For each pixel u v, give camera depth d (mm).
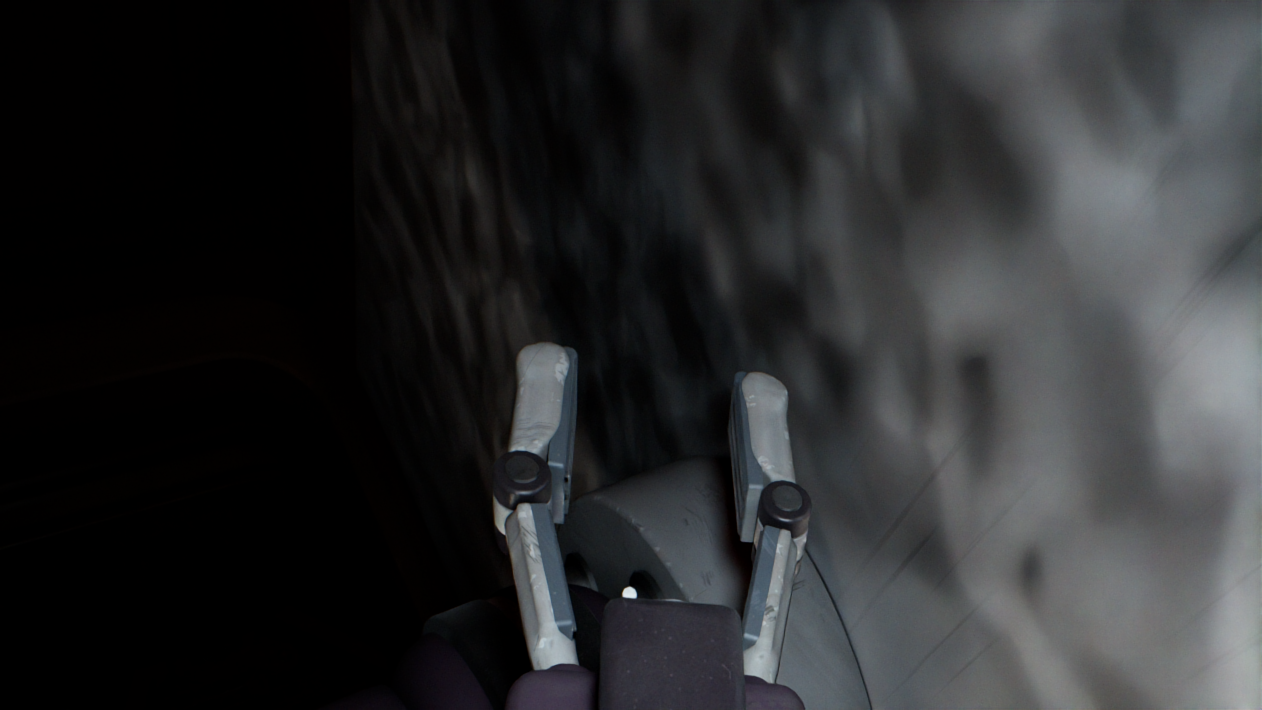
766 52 312
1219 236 217
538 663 218
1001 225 261
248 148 907
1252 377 220
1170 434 240
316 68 703
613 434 478
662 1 345
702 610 187
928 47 262
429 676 356
